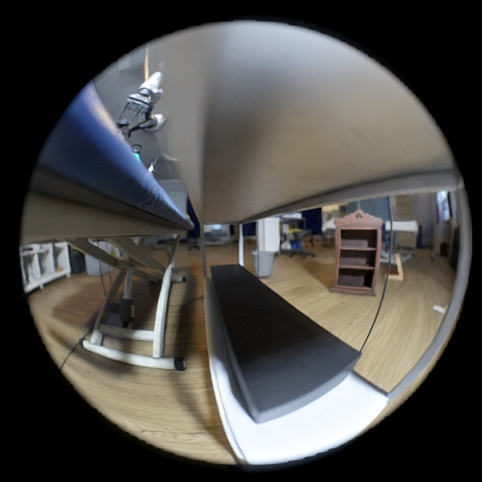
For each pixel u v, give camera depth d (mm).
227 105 61
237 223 1043
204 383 301
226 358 263
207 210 507
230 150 125
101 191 101
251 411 100
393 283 849
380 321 465
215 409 189
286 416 88
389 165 91
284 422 74
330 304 830
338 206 6623
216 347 303
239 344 215
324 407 84
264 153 132
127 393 123
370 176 140
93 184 78
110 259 509
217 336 352
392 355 200
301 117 70
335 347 167
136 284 1189
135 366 278
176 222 622
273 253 1526
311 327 245
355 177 159
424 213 2060
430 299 298
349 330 508
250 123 83
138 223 325
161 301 585
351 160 115
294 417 82
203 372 357
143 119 353
